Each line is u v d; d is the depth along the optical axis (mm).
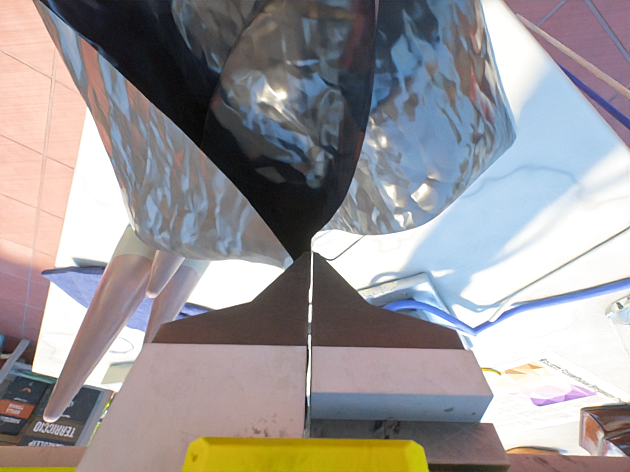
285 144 145
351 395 67
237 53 138
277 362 72
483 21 167
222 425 61
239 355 73
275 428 60
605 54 852
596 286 319
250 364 71
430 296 328
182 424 61
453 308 362
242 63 138
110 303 249
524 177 236
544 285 323
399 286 323
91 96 160
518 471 70
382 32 151
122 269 266
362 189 208
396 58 154
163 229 183
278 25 130
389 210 208
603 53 850
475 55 166
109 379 524
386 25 151
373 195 206
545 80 188
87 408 2428
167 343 79
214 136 153
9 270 1726
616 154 219
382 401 68
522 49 178
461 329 347
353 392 67
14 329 2232
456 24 156
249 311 90
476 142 183
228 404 64
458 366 73
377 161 180
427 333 83
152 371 70
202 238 163
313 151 140
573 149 218
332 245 300
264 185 155
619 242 276
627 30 813
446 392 67
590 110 200
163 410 63
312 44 127
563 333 385
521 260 299
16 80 994
